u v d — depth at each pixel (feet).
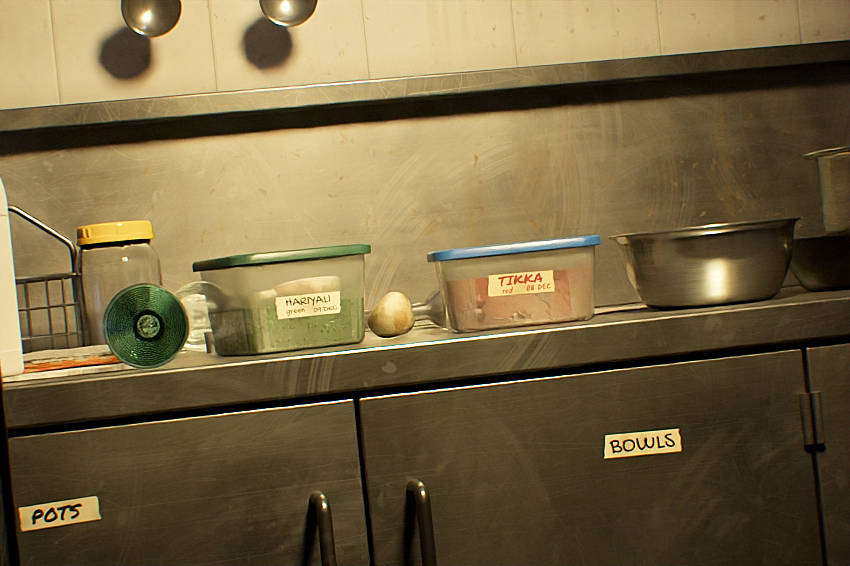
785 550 6.452
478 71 8.288
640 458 6.364
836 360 6.492
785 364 6.459
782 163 8.714
